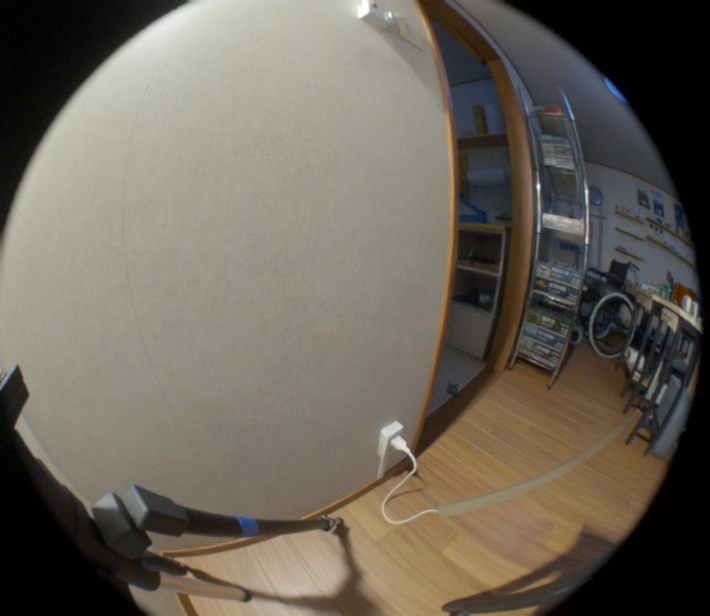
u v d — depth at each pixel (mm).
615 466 242
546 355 899
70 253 79
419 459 644
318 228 232
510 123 610
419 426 541
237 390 234
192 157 132
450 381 1059
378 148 236
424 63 205
